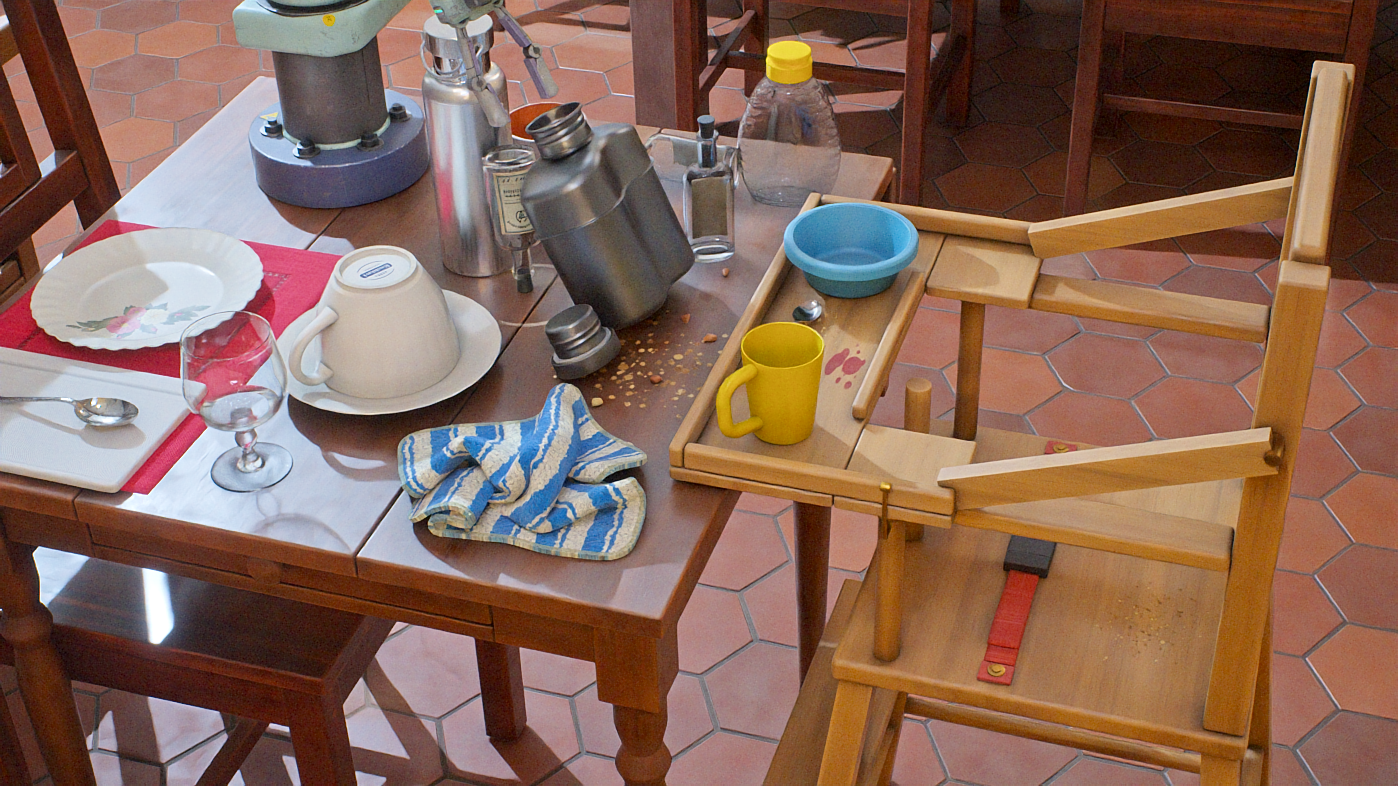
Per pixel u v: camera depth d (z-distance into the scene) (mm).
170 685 1826
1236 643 1453
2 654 1878
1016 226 1729
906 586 1657
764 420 1494
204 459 1537
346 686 1831
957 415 1810
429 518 1469
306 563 1455
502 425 1557
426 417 1575
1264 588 1417
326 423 1572
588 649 1513
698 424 1506
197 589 1838
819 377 1484
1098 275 3133
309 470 1522
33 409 1580
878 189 1864
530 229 1680
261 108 2030
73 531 1626
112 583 1848
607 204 1598
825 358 1601
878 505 1445
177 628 1794
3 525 1652
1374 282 3093
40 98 1969
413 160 1878
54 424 1562
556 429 1466
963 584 1658
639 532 1446
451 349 1602
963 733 2311
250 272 1727
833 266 1637
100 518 1500
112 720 2363
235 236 1817
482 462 1443
